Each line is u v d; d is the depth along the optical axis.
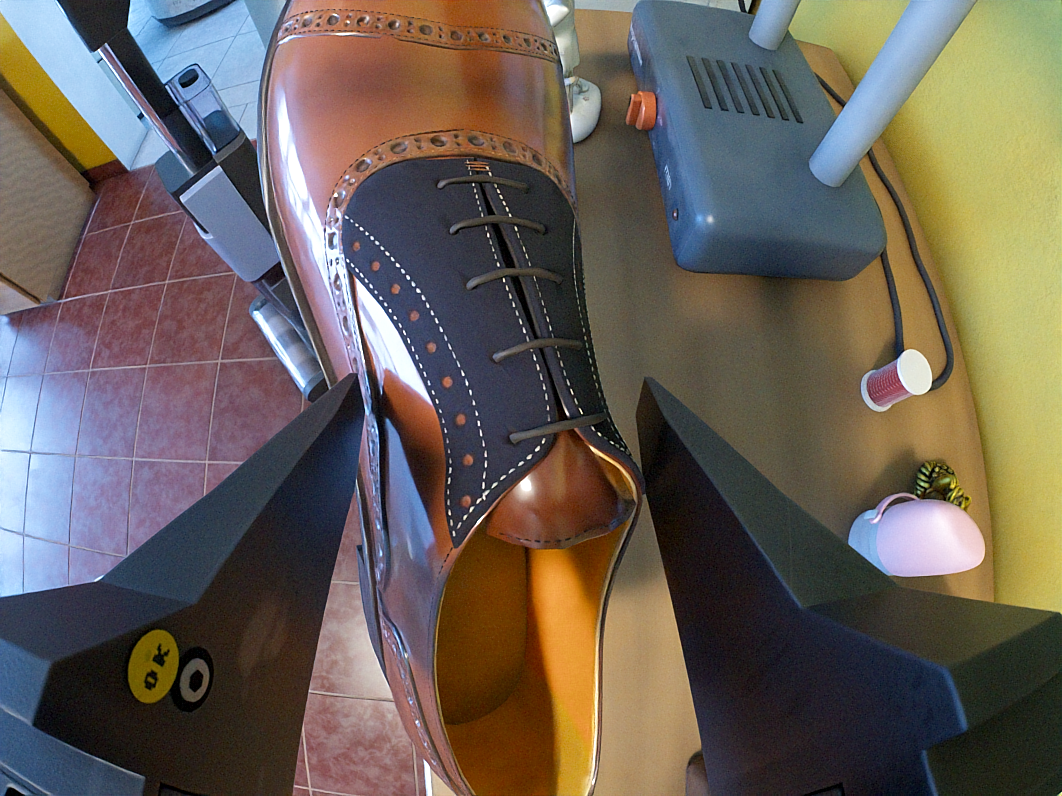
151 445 1.038
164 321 1.132
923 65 0.163
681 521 0.080
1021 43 0.182
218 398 1.075
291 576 0.068
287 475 0.066
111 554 0.955
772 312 0.316
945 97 0.286
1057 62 0.156
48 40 0.738
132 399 1.070
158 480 1.014
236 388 1.083
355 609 0.955
